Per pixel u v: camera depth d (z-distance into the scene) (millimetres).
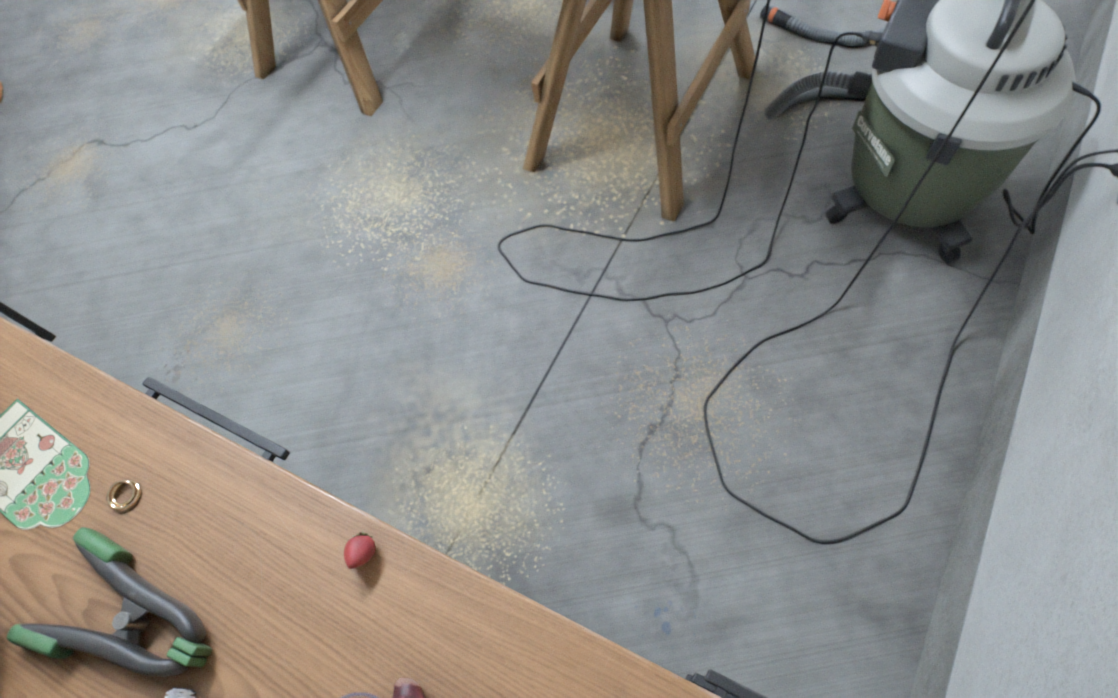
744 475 1475
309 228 1840
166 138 2025
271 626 541
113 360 1700
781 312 1640
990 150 1335
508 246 1773
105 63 2191
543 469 1508
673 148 1647
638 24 2105
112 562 550
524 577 1411
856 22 2052
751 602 1362
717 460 1487
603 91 1990
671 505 1457
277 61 2139
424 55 2106
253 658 531
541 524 1457
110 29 2265
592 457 1514
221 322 1728
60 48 2239
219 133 2019
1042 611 947
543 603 1387
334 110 2028
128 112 2084
